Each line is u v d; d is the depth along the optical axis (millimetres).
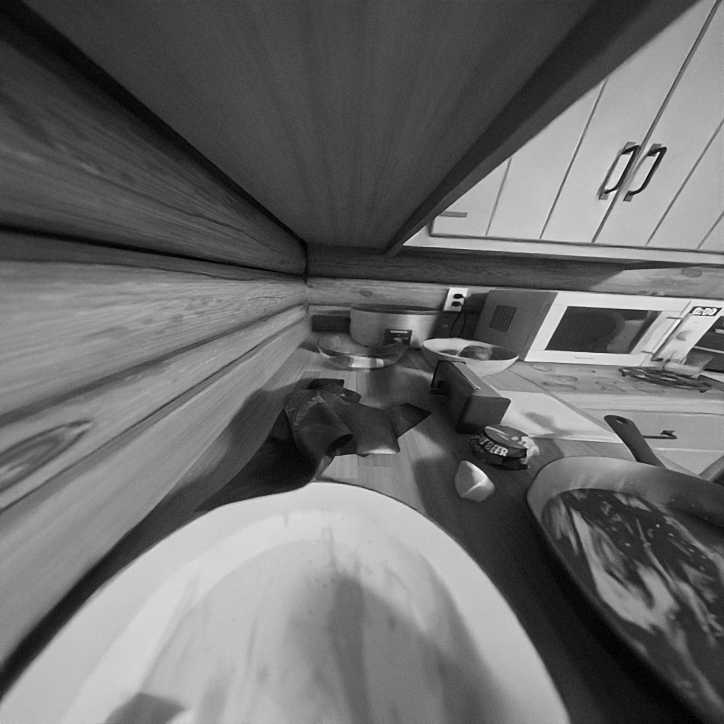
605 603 174
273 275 648
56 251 177
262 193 404
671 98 517
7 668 132
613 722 128
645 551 211
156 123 255
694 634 160
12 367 147
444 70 158
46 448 168
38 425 171
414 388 537
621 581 188
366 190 366
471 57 148
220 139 252
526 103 163
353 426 333
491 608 153
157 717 117
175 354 318
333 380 500
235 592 165
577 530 227
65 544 155
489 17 126
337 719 119
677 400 555
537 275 996
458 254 974
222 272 390
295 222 593
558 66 138
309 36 141
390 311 746
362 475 284
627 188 596
